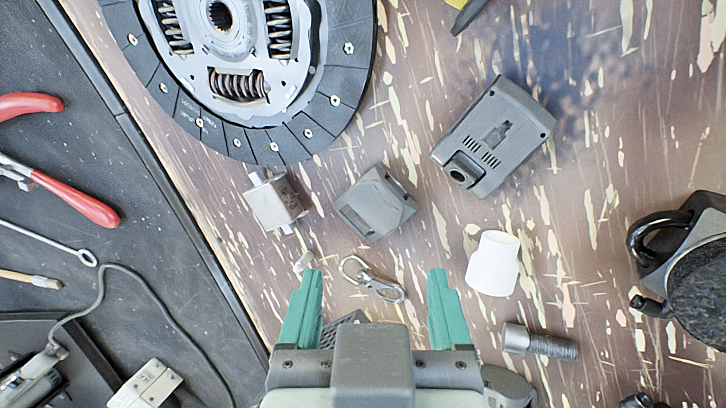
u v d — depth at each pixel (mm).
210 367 748
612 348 415
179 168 521
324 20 350
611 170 335
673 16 282
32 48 523
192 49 404
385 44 351
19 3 496
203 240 593
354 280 474
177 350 774
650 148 319
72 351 887
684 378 403
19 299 884
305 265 489
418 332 505
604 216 354
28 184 611
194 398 842
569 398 465
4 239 782
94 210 613
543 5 300
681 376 403
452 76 343
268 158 439
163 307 709
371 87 373
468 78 339
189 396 845
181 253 625
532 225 381
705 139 306
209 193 523
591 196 350
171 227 602
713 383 395
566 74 314
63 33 495
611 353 418
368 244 466
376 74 366
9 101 548
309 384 179
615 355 417
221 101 419
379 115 384
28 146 623
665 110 305
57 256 753
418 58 346
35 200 687
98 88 517
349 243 476
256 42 372
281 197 448
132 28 423
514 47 317
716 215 297
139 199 596
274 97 393
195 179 520
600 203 350
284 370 186
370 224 409
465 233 411
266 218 466
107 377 864
